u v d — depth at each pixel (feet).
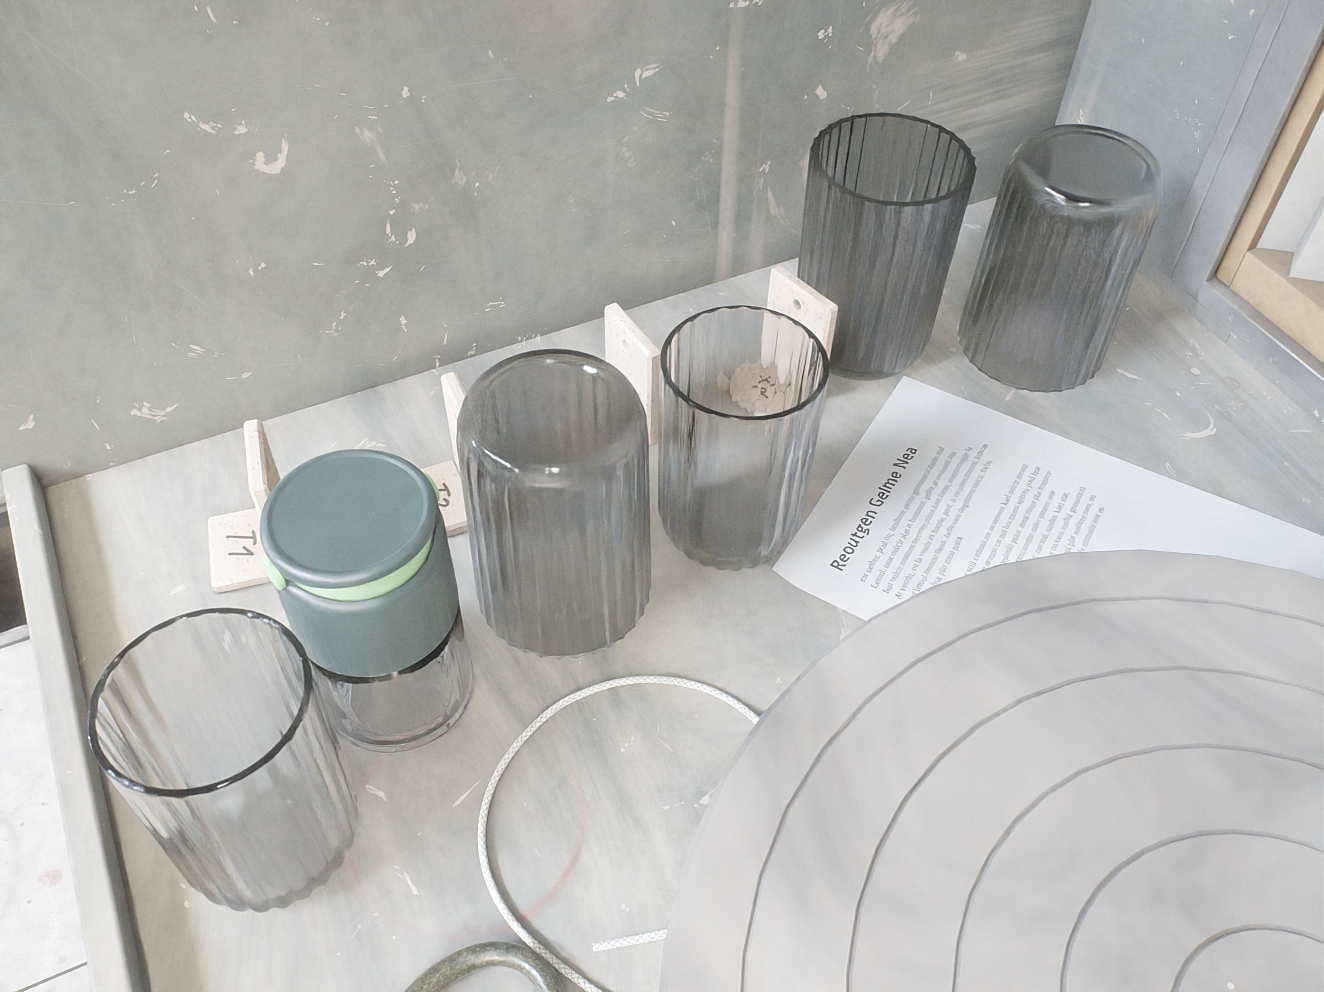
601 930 1.361
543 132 1.742
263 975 1.322
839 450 1.860
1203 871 0.991
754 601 1.667
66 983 4.171
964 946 0.946
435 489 1.328
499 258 1.868
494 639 1.619
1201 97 1.913
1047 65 2.119
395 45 1.547
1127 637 1.143
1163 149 2.019
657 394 1.775
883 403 1.930
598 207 1.886
